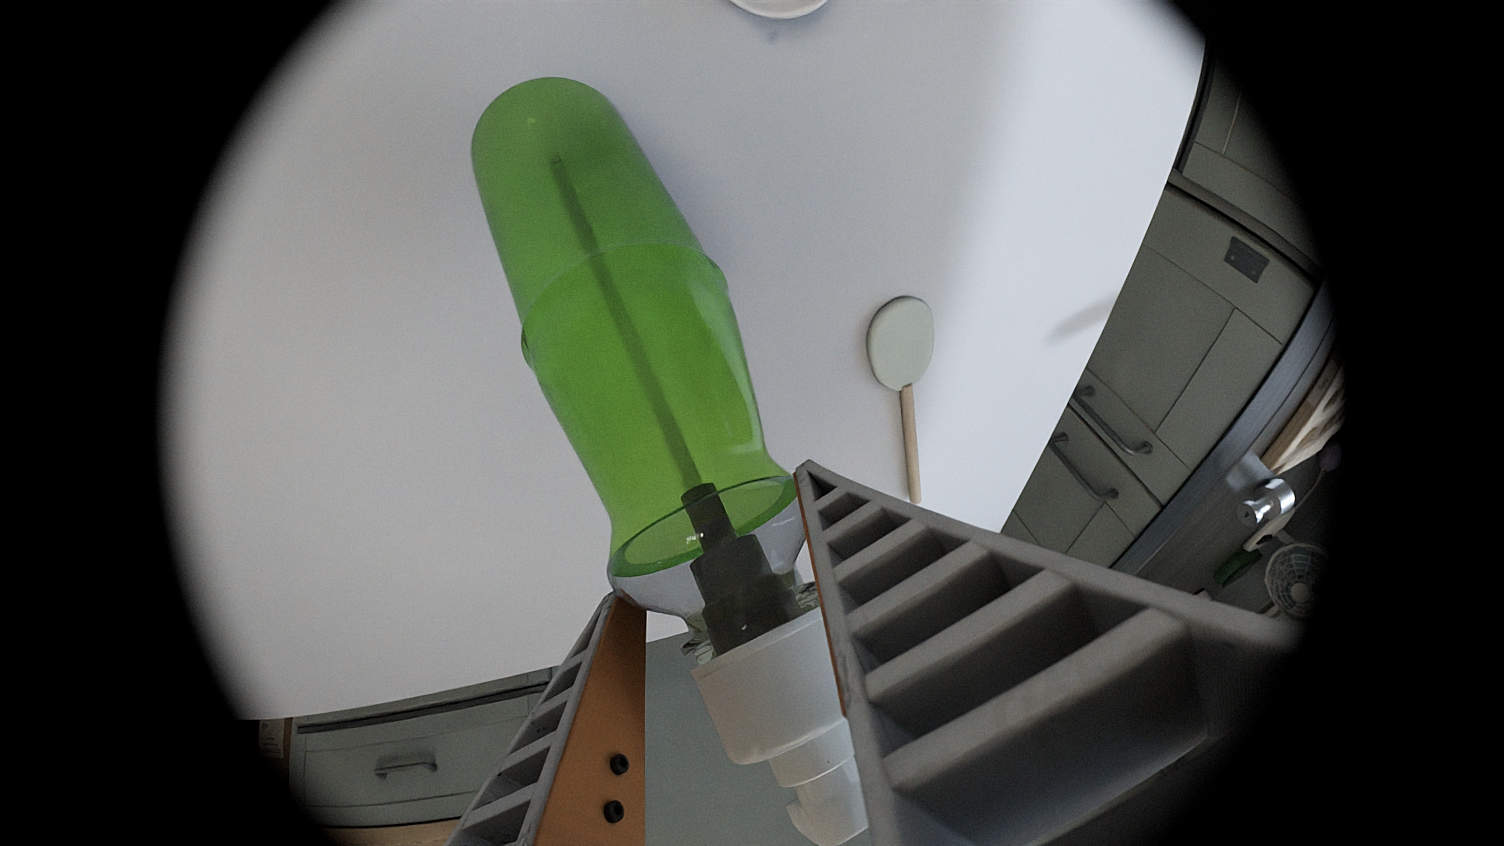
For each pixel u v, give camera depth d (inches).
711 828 49.64
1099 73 10.31
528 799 2.97
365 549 14.50
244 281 8.60
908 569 2.89
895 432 17.40
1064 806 1.98
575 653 4.32
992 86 10.06
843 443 17.05
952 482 20.77
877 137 10.30
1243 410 20.29
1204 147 19.01
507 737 37.18
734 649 3.86
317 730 37.07
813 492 3.93
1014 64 9.82
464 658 20.40
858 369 14.83
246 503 12.09
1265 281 17.95
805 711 3.65
